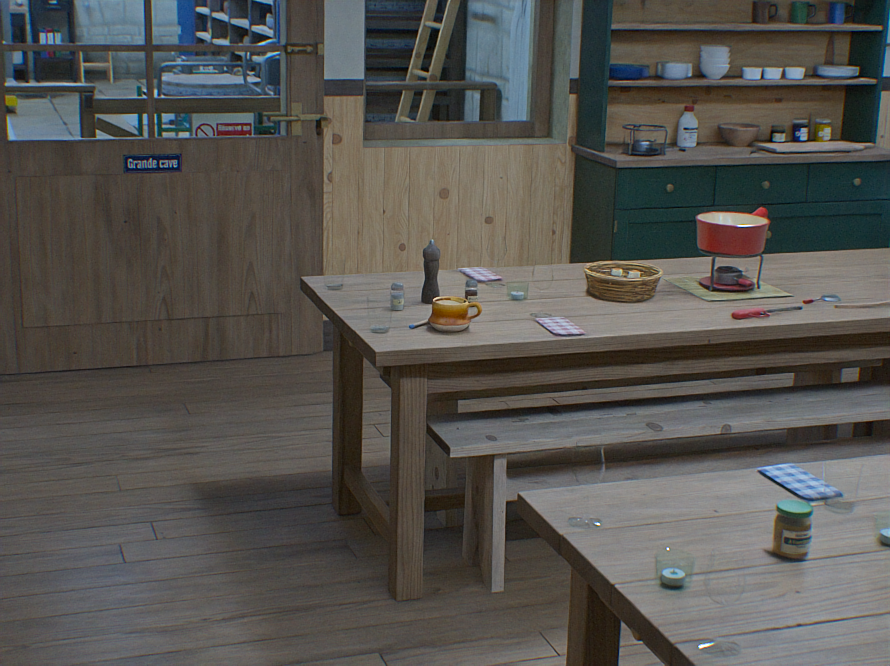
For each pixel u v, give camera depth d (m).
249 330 6.179
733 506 2.739
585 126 6.384
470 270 4.591
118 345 6.013
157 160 5.866
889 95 6.973
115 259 5.912
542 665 3.666
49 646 3.693
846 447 4.466
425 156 6.294
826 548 2.559
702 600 2.343
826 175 6.433
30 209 5.752
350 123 6.147
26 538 4.340
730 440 5.373
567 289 4.411
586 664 2.760
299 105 5.992
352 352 4.441
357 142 6.179
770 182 6.350
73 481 4.797
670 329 3.985
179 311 6.054
